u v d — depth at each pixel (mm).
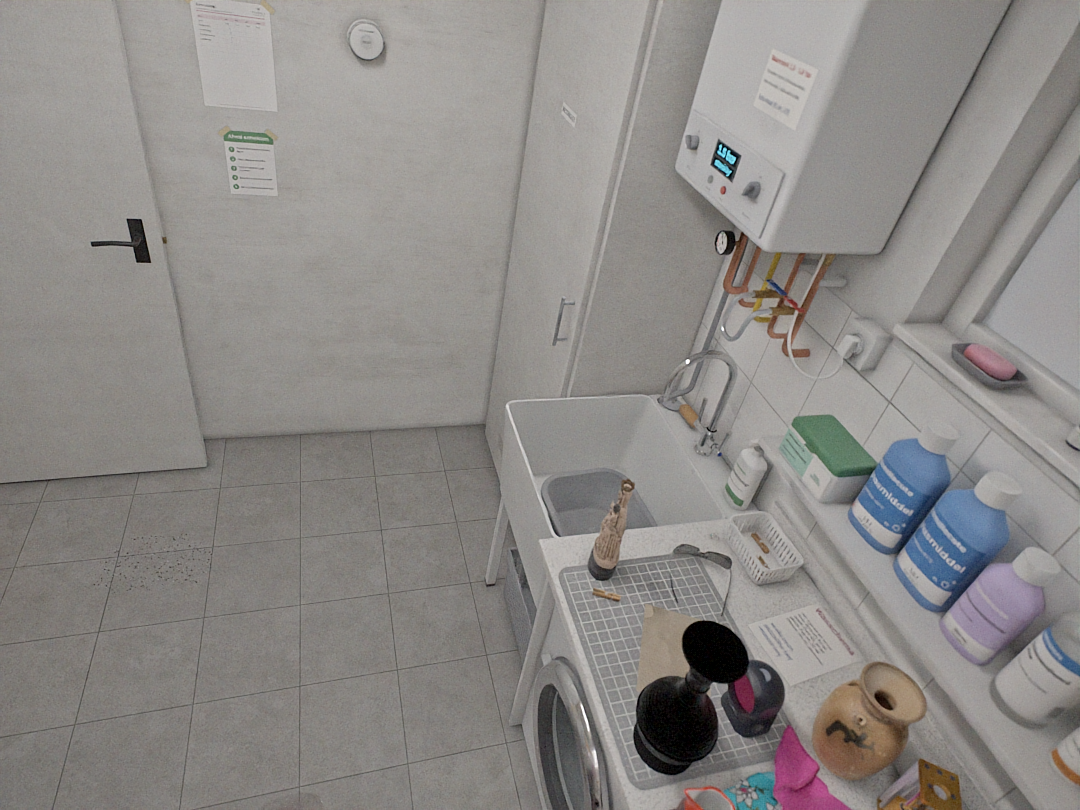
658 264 1886
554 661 1685
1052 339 1206
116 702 1998
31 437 2452
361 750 1998
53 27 1749
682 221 1818
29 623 2144
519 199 2471
